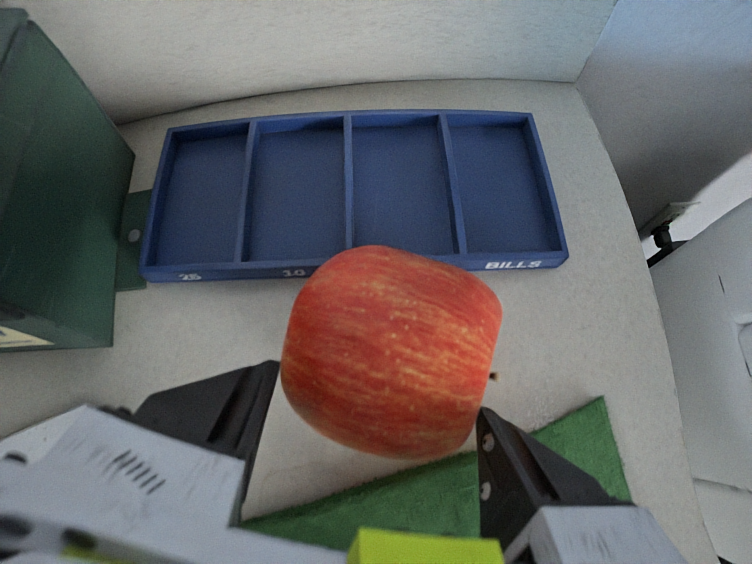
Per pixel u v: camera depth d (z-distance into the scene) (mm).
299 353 130
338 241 208
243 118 220
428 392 117
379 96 245
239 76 226
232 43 201
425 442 123
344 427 127
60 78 148
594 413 178
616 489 164
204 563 60
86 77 195
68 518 57
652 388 186
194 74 217
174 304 200
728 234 236
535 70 244
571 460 170
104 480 68
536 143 216
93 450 73
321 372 125
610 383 188
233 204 215
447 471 170
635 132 351
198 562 59
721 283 247
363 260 138
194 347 193
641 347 194
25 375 183
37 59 131
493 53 230
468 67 241
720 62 260
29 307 128
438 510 163
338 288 130
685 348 291
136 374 187
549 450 132
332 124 227
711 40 240
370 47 220
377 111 221
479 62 237
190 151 227
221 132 225
